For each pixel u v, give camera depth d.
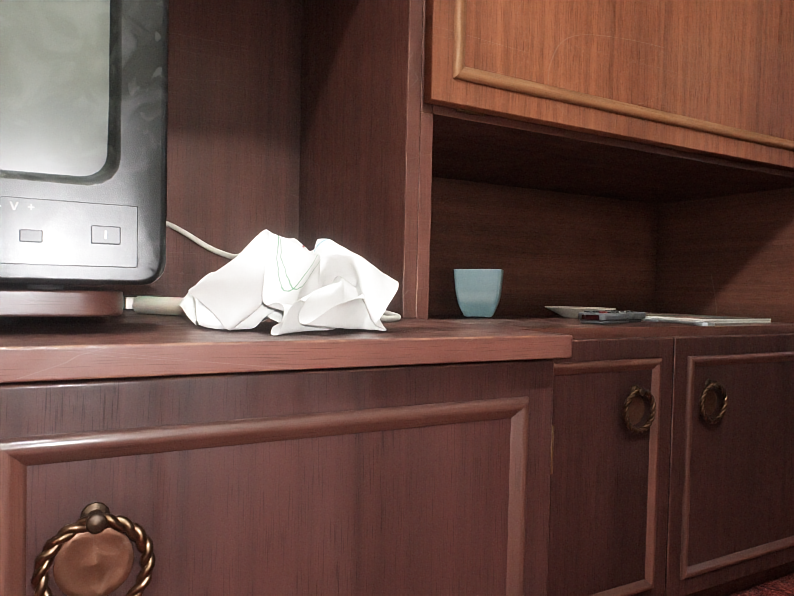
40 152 0.413
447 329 0.570
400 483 0.486
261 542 0.435
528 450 0.547
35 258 0.403
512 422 0.536
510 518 0.538
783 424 1.118
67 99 0.418
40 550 0.371
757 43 1.043
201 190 1.004
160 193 0.439
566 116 0.850
